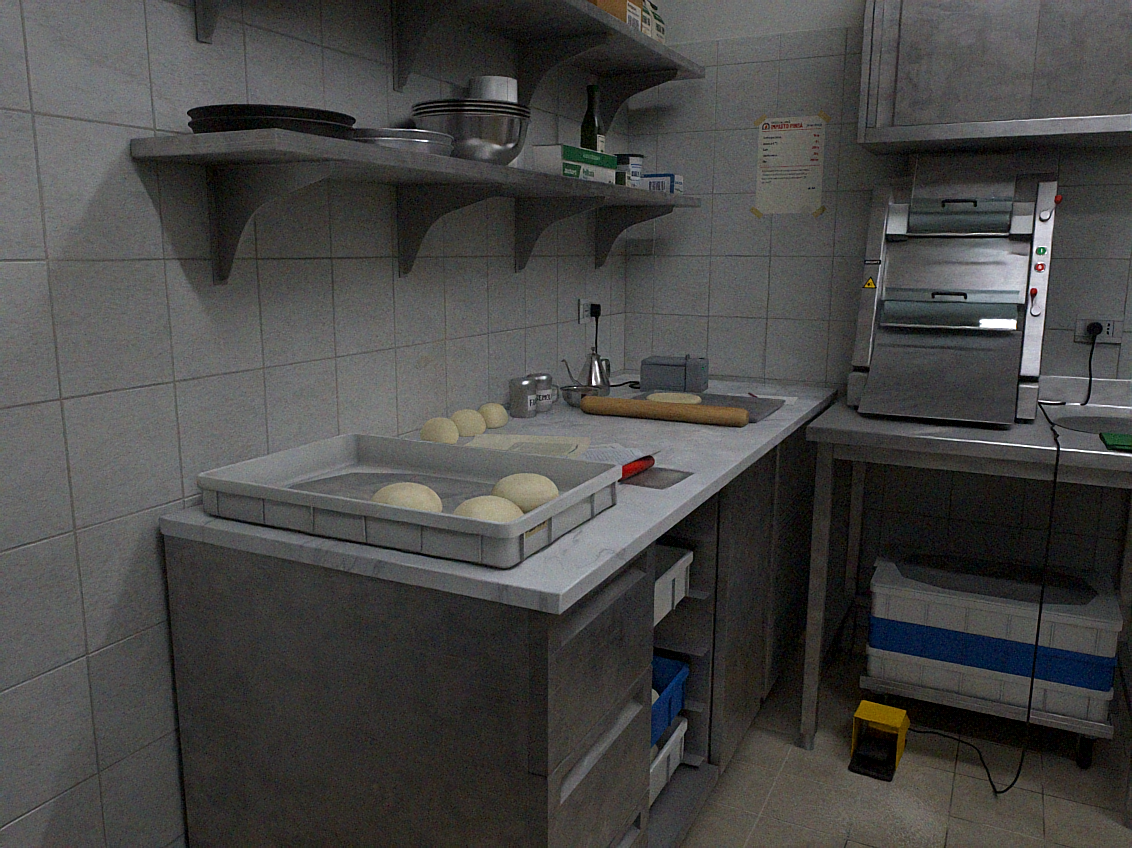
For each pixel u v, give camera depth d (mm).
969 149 2589
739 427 2259
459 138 1876
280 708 1439
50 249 1304
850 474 2972
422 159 1581
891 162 2759
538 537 1308
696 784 1983
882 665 2515
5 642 1296
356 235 1898
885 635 2498
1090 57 2215
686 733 2079
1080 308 2601
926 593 2429
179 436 1537
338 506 1347
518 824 1262
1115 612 2293
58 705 1380
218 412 1608
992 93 2299
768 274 2983
